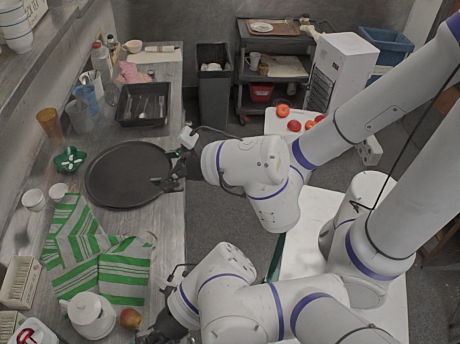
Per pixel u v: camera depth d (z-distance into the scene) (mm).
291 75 2560
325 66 2076
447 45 430
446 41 430
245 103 2828
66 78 1518
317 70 2174
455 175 410
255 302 473
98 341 805
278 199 657
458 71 443
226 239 2074
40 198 945
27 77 632
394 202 533
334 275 518
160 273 961
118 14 2401
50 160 1261
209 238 2073
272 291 490
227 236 2089
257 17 2559
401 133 2917
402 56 2596
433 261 1986
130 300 894
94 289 908
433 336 1640
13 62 663
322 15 2584
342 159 2630
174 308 587
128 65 1821
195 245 2033
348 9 2553
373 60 1965
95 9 1955
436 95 468
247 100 2862
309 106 2381
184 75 2913
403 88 510
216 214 2206
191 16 2496
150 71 1830
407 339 801
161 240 1041
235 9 2489
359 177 836
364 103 574
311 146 689
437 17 2255
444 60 448
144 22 2485
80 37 1701
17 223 977
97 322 751
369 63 1973
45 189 1160
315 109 2335
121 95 1556
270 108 2125
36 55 684
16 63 659
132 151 1313
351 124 605
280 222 694
